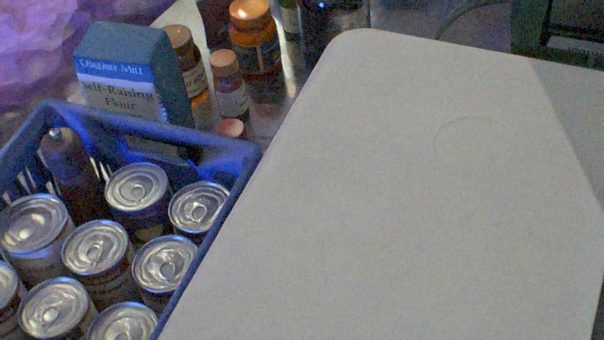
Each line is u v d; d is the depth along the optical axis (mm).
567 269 593
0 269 931
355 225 636
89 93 1093
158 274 904
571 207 629
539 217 625
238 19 1213
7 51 1380
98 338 859
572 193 638
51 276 974
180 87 1117
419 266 606
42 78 1326
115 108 1096
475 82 728
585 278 587
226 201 899
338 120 712
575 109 696
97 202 1039
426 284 595
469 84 727
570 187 642
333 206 650
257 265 619
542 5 975
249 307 596
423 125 700
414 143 687
